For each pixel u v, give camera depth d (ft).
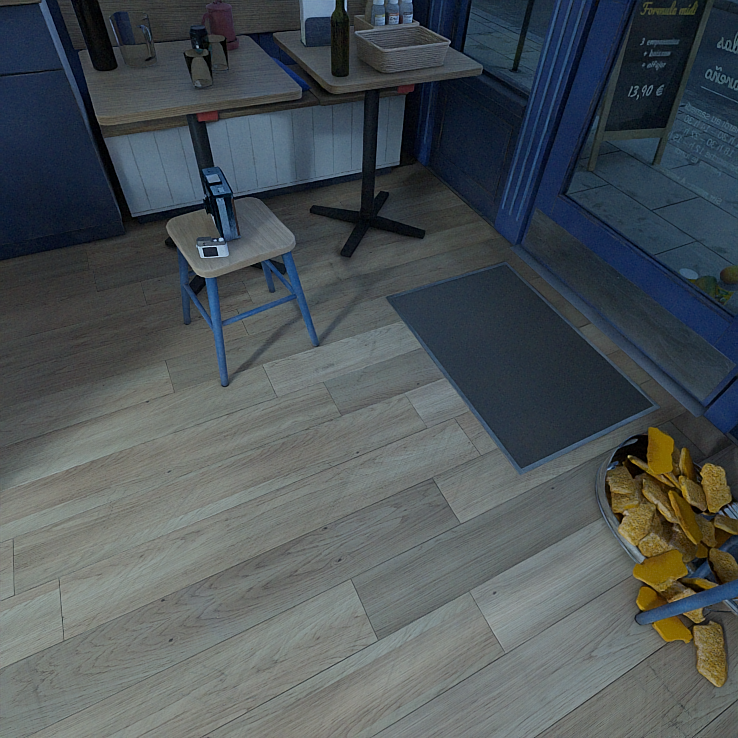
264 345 5.846
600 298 6.343
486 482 4.772
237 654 3.700
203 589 3.997
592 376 5.749
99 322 5.974
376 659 3.722
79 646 3.681
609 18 5.065
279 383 5.471
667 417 5.411
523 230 7.297
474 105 7.349
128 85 4.743
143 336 5.853
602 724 3.510
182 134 6.625
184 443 4.901
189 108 4.511
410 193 8.377
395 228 7.474
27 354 5.578
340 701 3.533
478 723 3.483
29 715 3.384
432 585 4.104
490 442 5.082
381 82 5.165
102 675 3.565
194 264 4.470
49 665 3.589
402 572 4.164
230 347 5.799
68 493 4.489
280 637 3.791
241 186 7.533
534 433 5.170
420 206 8.112
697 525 4.353
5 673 3.541
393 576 4.138
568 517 4.568
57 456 4.735
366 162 6.827
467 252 7.306
